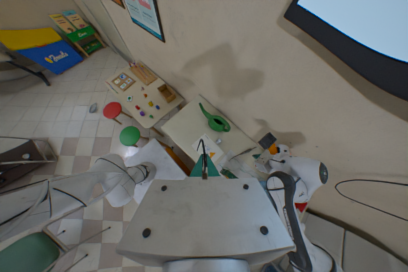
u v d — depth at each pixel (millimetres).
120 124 1421
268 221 67
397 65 130
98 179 319
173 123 722
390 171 257
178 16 410
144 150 757
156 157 753
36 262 602
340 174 385
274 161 402
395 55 127
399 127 197
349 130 266
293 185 258
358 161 297
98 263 904
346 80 206
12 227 156
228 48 383
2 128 1175
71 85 1503
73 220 988
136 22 627
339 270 167
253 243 56
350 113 239
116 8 673
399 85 139
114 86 1055
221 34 357
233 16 285
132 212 1128
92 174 306
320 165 258
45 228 685
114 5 659
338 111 261
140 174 523
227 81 519
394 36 121
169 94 1097
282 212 249
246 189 96
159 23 501
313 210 819
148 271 945
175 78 911
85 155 1234
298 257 181
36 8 1223
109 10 770
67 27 1393
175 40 544
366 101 202
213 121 669
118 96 1026
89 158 1232
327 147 362
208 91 706
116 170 379
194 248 55
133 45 1005
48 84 1418
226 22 313
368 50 134
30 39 1205
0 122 1194
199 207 81
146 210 77
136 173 492
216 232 63
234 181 106
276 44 268
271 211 74
